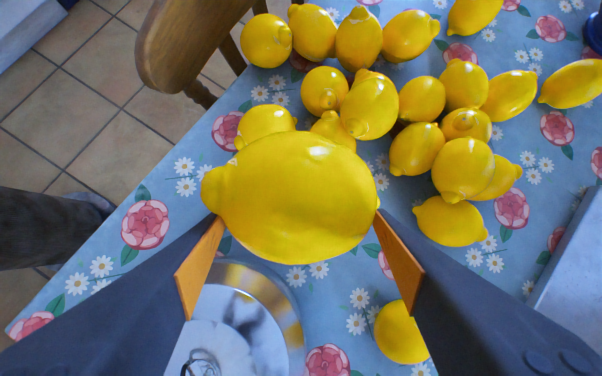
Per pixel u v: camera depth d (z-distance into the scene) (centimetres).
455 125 29.6
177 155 31.9
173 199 30.8
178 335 7.5
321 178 9.0
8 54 105.5
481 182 25.4
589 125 38.9
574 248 32.9
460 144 26.6
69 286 28.0
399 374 29.5
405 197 33.8
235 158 10.0
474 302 6.2
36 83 107.8
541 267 33.7
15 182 99.6
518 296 32.7
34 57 109.9
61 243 78.2
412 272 8.1
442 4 40.6
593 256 33.0
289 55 32.6
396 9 39.5
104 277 28.5
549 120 38.4
